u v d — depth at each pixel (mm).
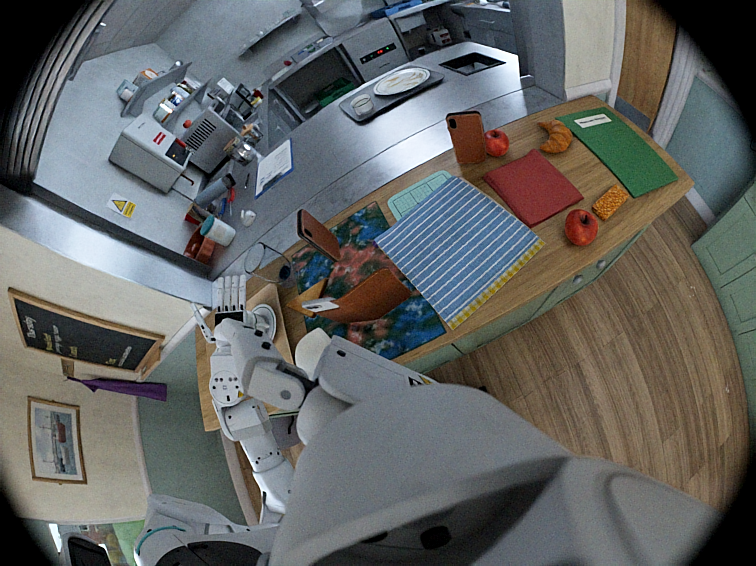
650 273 816
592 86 364
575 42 244
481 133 417
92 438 726
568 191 381
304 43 1866
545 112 456
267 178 933
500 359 1160
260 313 661
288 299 649
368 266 562
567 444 853
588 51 257
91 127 505
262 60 1905
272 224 796
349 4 1455
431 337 454
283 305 652
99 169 597
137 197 835
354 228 615
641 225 294
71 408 667
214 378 420
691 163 473
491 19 913
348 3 1439
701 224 574
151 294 638
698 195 529
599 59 269
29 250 209
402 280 515
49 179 317
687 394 512
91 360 729
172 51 1203
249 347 88
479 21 1028
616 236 325
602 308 952
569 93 403
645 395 691
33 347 396
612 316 911
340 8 1488
